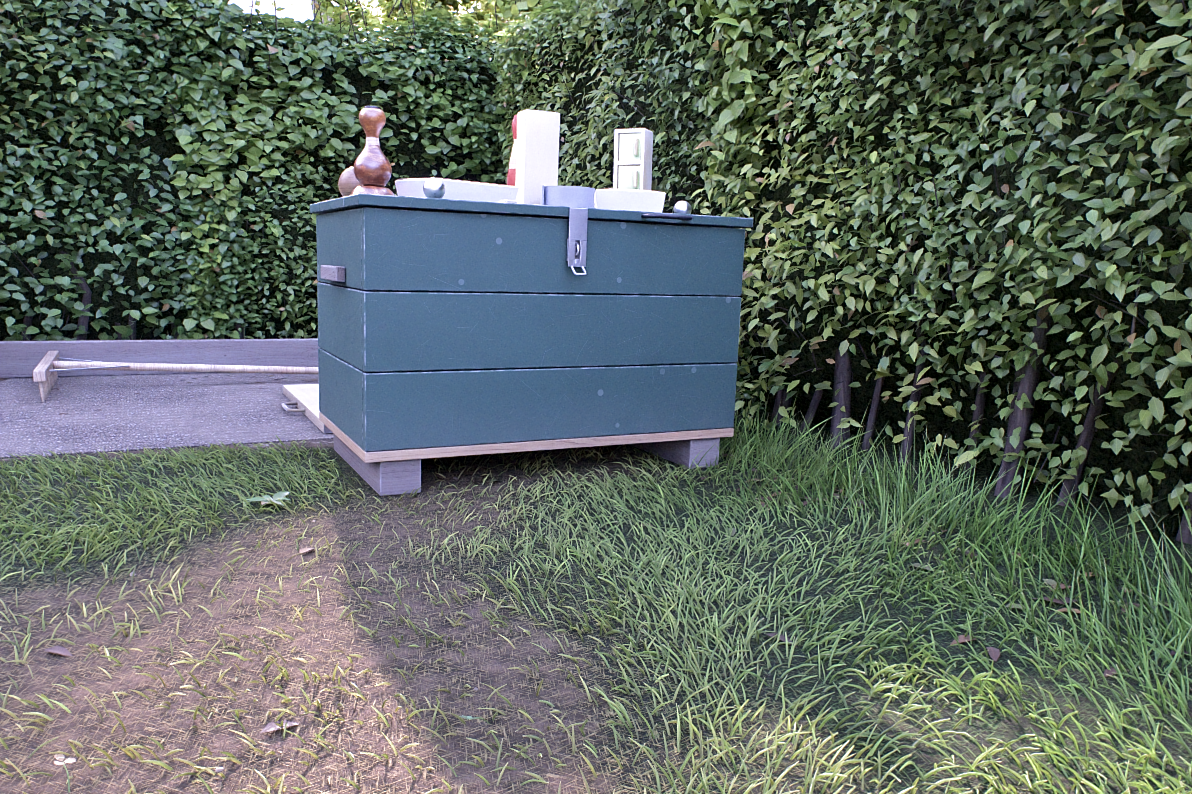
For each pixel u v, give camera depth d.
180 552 1.360
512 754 0.838
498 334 1.757
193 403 2.637
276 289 3.760
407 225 1.643
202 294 3.546
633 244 1.862
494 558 1.356
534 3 4.513
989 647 1.102
